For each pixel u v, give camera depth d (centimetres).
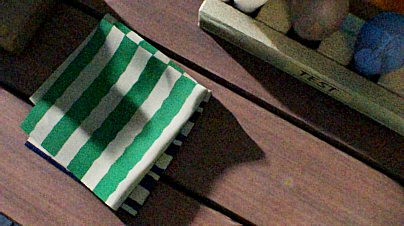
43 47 48.2
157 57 46.6
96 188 44.1
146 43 46.9
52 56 48.0
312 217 44.4
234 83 47.5
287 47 44.9
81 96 46.1
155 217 44.3
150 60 45.9
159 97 46.0
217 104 47.0
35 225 43.9
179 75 45.7
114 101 46.0
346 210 44.6
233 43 48.2
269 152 45.9
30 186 44.8
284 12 45.7
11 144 45.8
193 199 44.8
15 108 46.7
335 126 46.6
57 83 46.5
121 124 45.5
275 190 45.0
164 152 45.0
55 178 45.0
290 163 45.6
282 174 45.4
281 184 45.1
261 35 45.1
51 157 45.3
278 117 46.9
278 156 45.8
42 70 47.6
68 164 44.8
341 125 46.6
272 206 44.6
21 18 45.2
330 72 44.3
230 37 47.2
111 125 45.5
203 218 44.3
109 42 46.9
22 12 45.4
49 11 48.7
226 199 44.7
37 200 44.5
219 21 45.5
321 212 44.5
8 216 44.1
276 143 46.1
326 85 45.3
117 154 44.7
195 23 49.0
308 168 45.5
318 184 45.2
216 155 45.7
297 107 47.0
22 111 46.6
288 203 44.7
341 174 45.4
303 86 47.5
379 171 46.8
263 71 47.8
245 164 45.6
